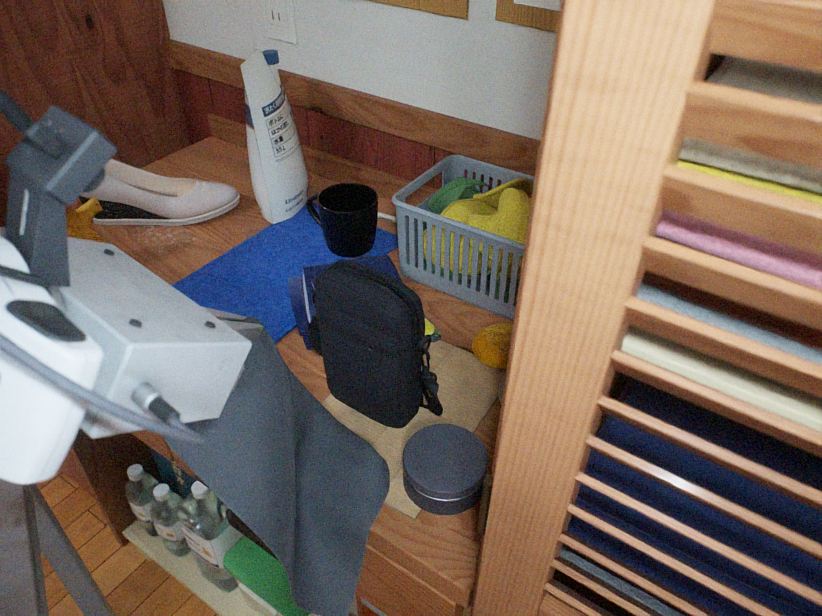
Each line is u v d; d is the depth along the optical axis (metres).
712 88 0.218
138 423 0.257
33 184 0.288
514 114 0.896
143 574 1.432
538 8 0.793
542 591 0.448
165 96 1.272
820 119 0.203
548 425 0.352
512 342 0.370
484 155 0.939
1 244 0.289
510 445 0.381
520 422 0.365
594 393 0.320
